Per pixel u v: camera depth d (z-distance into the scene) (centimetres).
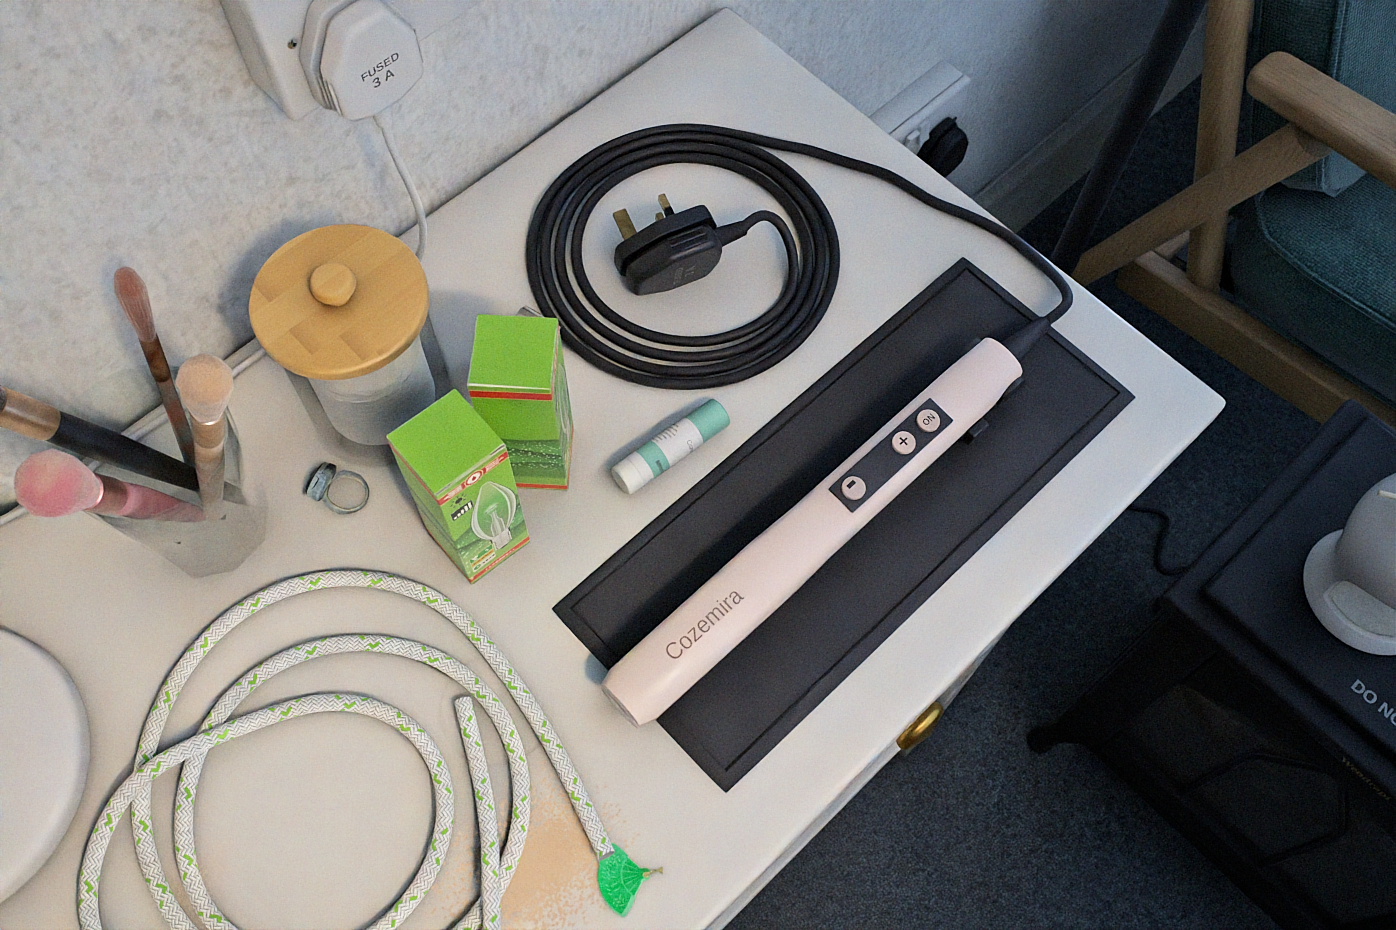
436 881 58.2
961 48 116.4
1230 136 119.0
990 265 73.2
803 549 61.7
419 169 72.4
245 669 62.4
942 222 74.4
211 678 62.2
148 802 59.0
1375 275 120.1
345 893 58.0
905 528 65.7
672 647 59.5
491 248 73.2
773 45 80.1
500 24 68.9
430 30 60.3
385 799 59.8
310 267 60.3
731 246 73.5
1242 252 127.9
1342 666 92.8
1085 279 137.1
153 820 59.2
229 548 65.1
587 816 58.7
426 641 63.1
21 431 54.6
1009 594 64.6
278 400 68.8
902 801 135.1
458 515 57.5
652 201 74.8
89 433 56.7
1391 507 85.3
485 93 72.0
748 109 77.8
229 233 65.0
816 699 61.8
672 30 81.1
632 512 66.2
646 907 57.9
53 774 58.4
